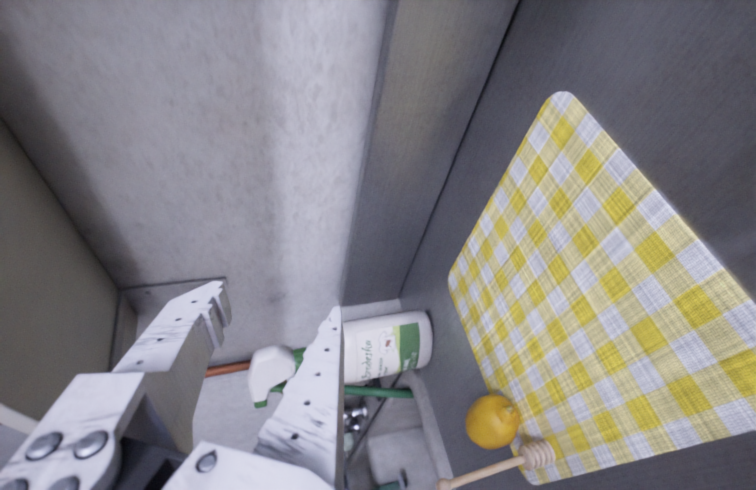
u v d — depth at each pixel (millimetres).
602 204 270
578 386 308
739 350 199
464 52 353
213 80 334
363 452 1417
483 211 415
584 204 285
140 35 293
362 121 410
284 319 715
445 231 510
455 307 505
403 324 568
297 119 387
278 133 394
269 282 605
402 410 1003
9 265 301
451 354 530
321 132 407
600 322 281
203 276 548
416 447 1219
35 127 326
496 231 395
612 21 251
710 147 204
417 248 610
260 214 480
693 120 211
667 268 230
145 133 356
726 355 205
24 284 317
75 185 379
